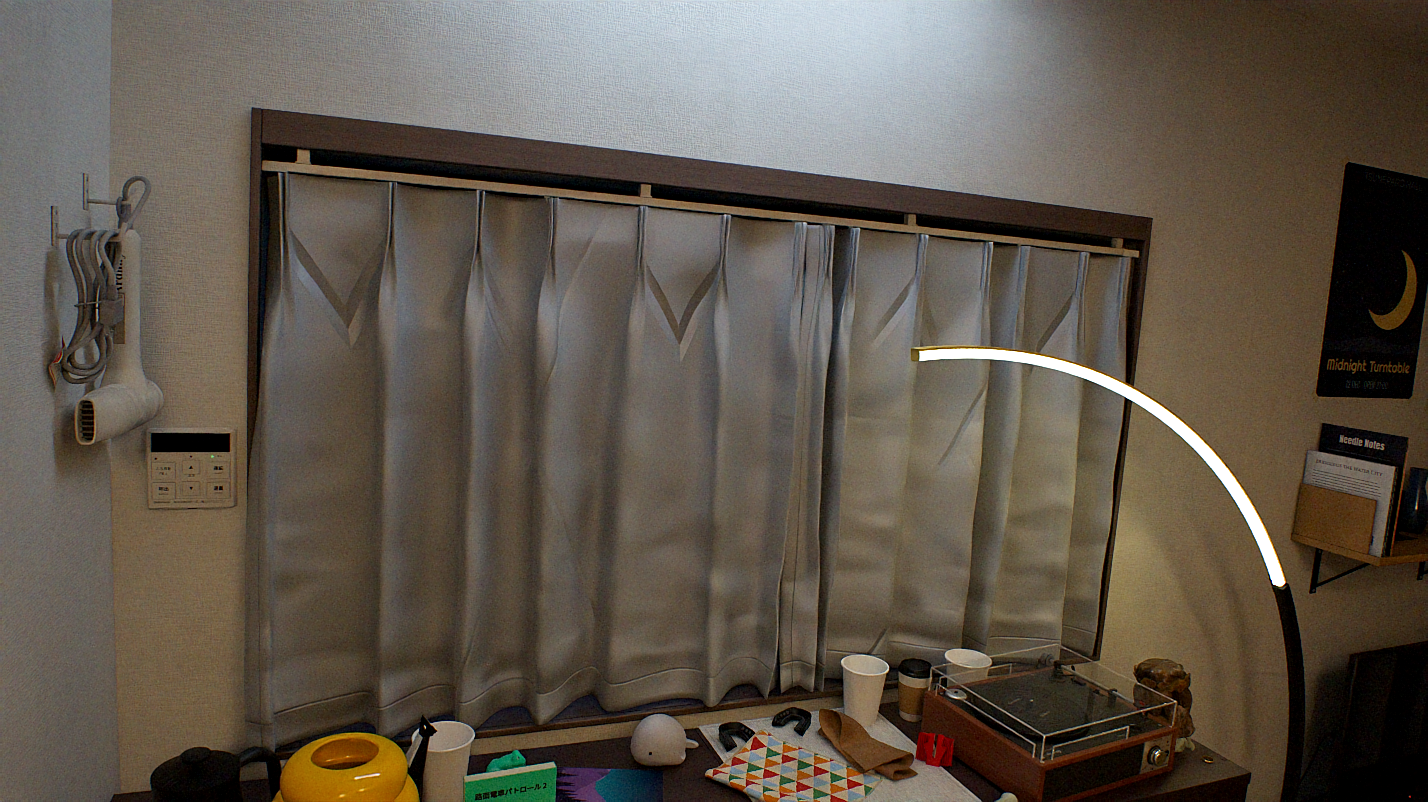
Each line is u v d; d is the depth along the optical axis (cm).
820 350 163.4
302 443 135.3
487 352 144.1
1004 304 183.6
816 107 159.3
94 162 114.4
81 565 112.7
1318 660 234.3
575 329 150.3
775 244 162.6
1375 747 218.4
